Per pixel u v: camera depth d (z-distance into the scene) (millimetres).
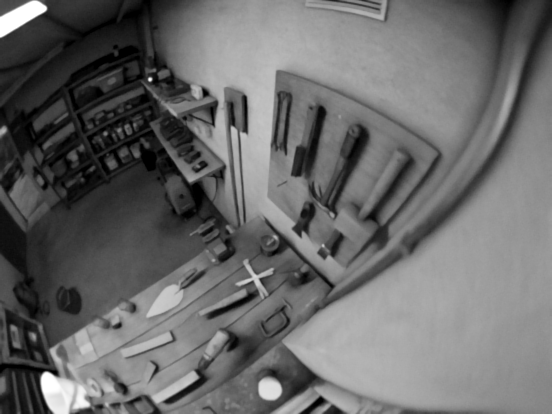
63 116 1469
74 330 1132
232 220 2060
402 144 390
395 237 503
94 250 1836
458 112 264
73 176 2296
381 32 298
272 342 796
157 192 2492
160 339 727
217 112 1113
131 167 2801
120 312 785
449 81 245
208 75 971
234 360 728
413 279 180
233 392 513
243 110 850
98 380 456
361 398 257
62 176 1878
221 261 1038
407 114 370
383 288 258
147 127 2597
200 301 900
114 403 385
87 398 287
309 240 1020
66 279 1495
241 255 1084
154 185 2572
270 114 762
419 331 95
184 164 1398
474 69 174
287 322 862
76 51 1192
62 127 1728
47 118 1403
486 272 64
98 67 1505
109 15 964
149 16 1215
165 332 771
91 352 563
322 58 458
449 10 124
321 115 537
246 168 1181
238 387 529
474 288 68
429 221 218
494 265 58
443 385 59
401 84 342
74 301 1271
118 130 2288
